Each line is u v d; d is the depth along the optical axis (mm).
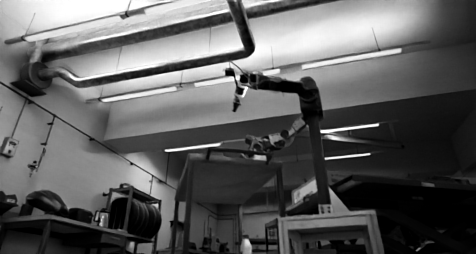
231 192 2124
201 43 4039
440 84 3939
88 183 4485
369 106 4130
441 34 3966
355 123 4561
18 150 3486
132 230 4569
